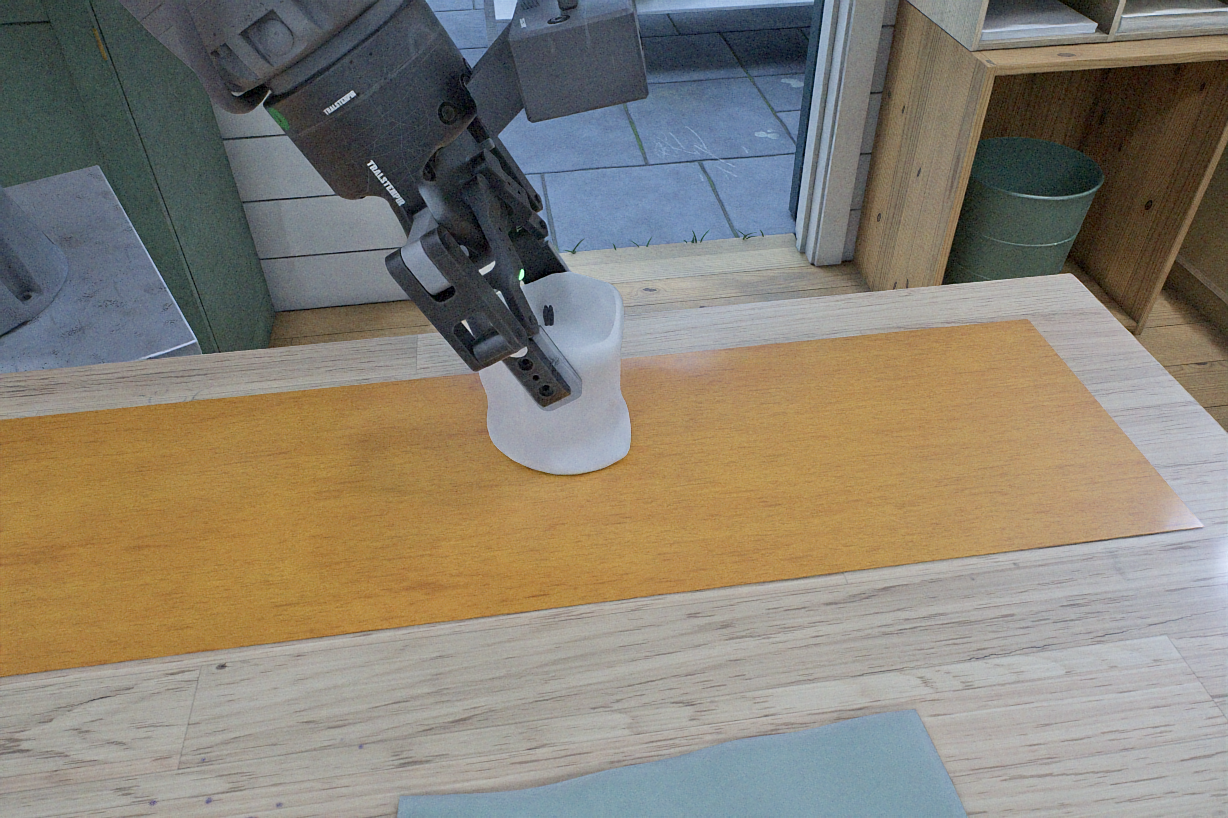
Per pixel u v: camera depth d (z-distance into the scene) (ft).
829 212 7.024
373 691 1.181
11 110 4.451
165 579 1.320
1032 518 1.386
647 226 7.881
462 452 1.515
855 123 6.573
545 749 1.116
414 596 1.291
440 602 1.282
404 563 1.337
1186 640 1.222
